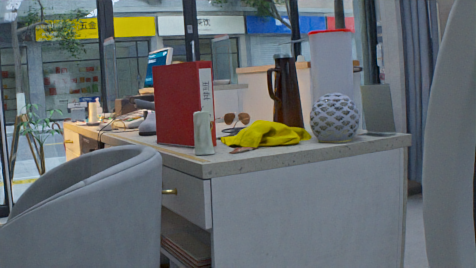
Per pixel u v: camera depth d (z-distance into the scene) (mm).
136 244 1023
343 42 1444
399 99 3733
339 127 1423
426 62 3501
